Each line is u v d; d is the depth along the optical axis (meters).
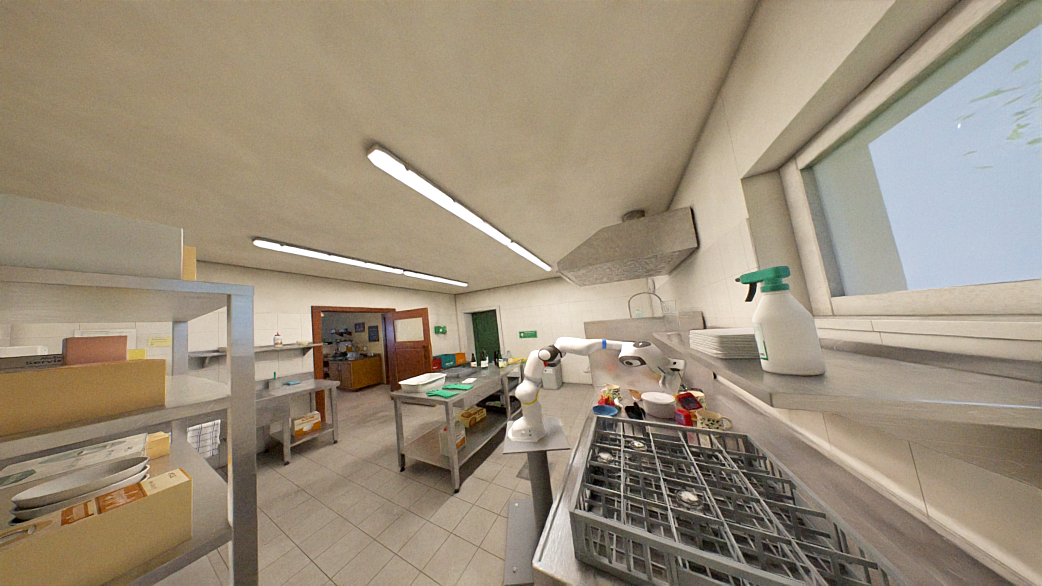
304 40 0.594
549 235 2.058
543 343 4.112
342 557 1.096
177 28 0.554
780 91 0.559
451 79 0.712
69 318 0.666
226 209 1.310
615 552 0.449
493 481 1.555
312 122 0.820
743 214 0.789
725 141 0.825
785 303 0.355
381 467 1.811
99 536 0.365
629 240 1.369
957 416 0.223
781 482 0.514
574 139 0.983
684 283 1.571
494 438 2.147
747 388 0.339
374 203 1.357
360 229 1.677
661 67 0.721
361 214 1.470
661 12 0.589
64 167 0.939
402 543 1.147
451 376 2.181
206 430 1.551
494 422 2.140
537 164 1.122
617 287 3.539
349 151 0.961
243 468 0.480
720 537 0.456
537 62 0.682
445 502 1.398
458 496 1.440
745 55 0.657
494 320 4.979
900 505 0.416
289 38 0.588
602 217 1.767
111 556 0.371
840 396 0.260
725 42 0.665
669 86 0.783
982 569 0.320
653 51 0.675
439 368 4.059
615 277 1.958
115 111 0.735
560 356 1.102
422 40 0.611
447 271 3.084
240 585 0.455
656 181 1.338
